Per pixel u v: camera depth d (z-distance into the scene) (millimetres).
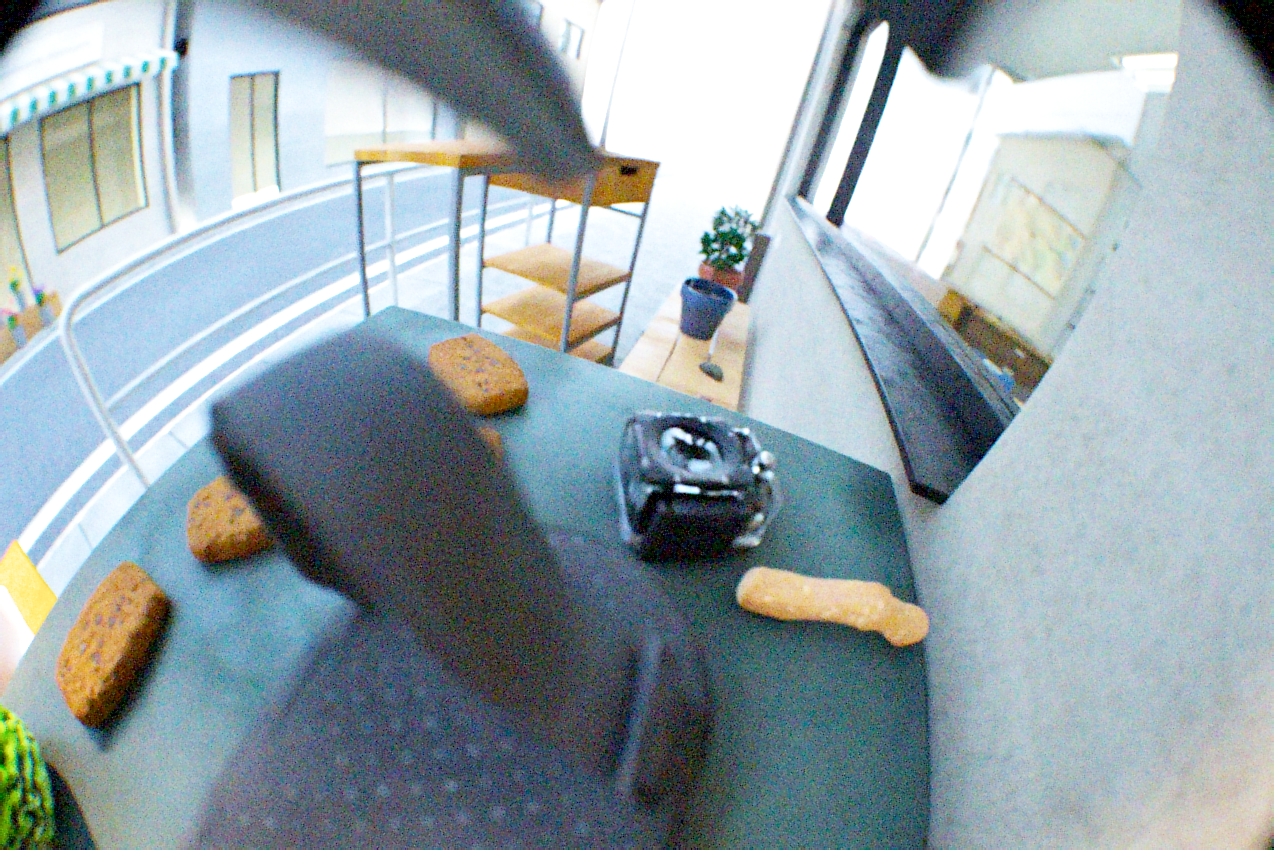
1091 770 54
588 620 73
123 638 73
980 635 139
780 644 161
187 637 97
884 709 143
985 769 99
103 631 69
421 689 80
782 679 149
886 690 150
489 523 56
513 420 226
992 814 82
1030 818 65
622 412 250
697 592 173
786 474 242
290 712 67
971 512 177
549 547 68
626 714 69
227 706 89
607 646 73
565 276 1557
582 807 70
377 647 84
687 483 157
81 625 63
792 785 118
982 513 168
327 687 73
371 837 53
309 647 81
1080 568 96
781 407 710
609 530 187
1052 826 55
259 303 1159
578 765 77
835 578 192
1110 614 75
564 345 1585
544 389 251
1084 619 86
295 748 60
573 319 1767
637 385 275
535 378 258
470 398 214
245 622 113
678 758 74
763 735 131
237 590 119
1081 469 108
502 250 3025
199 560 117
